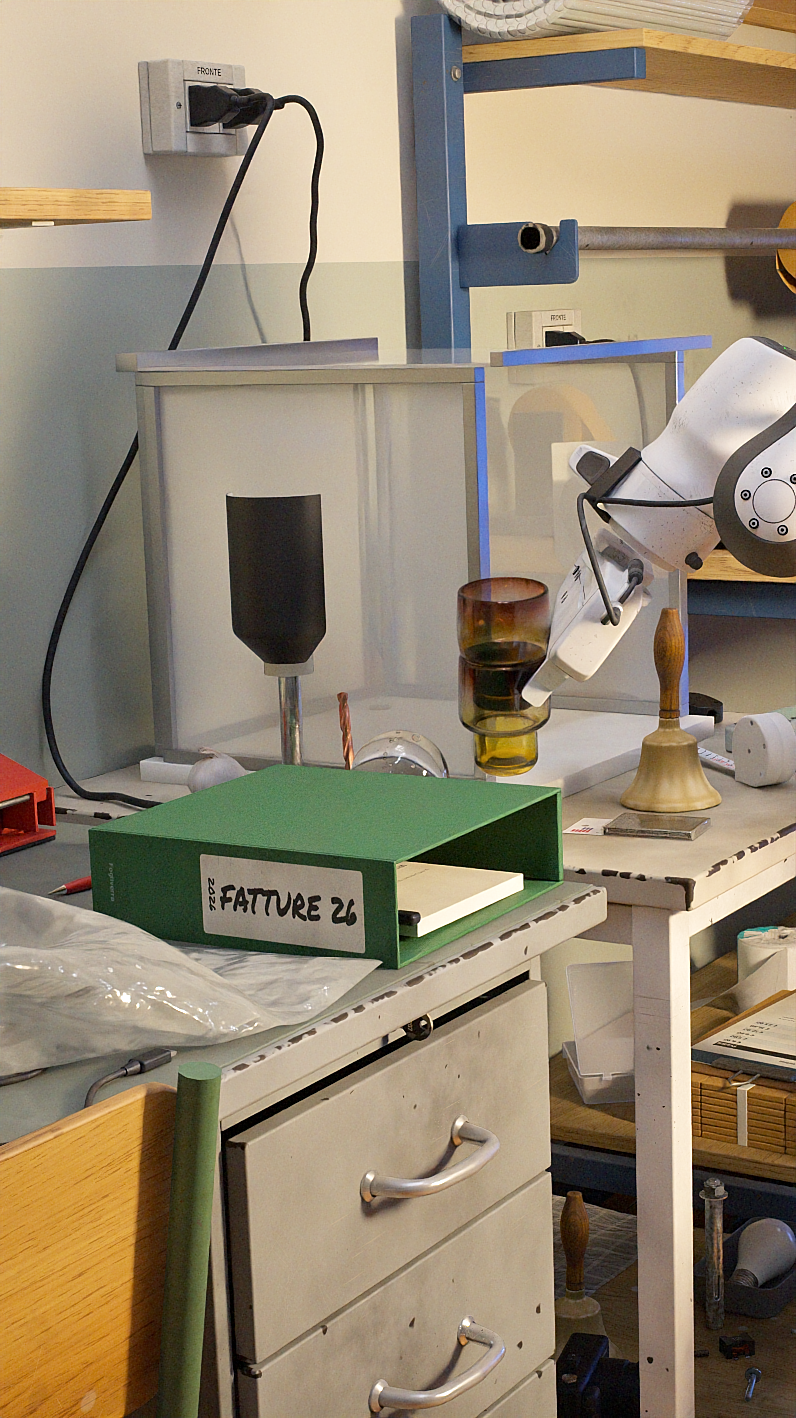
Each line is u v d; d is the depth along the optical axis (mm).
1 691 2003
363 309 2432
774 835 1793
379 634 1928
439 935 1537
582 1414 1914
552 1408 1718
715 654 3222
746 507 1617
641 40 2337
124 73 2083
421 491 1883
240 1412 1403
